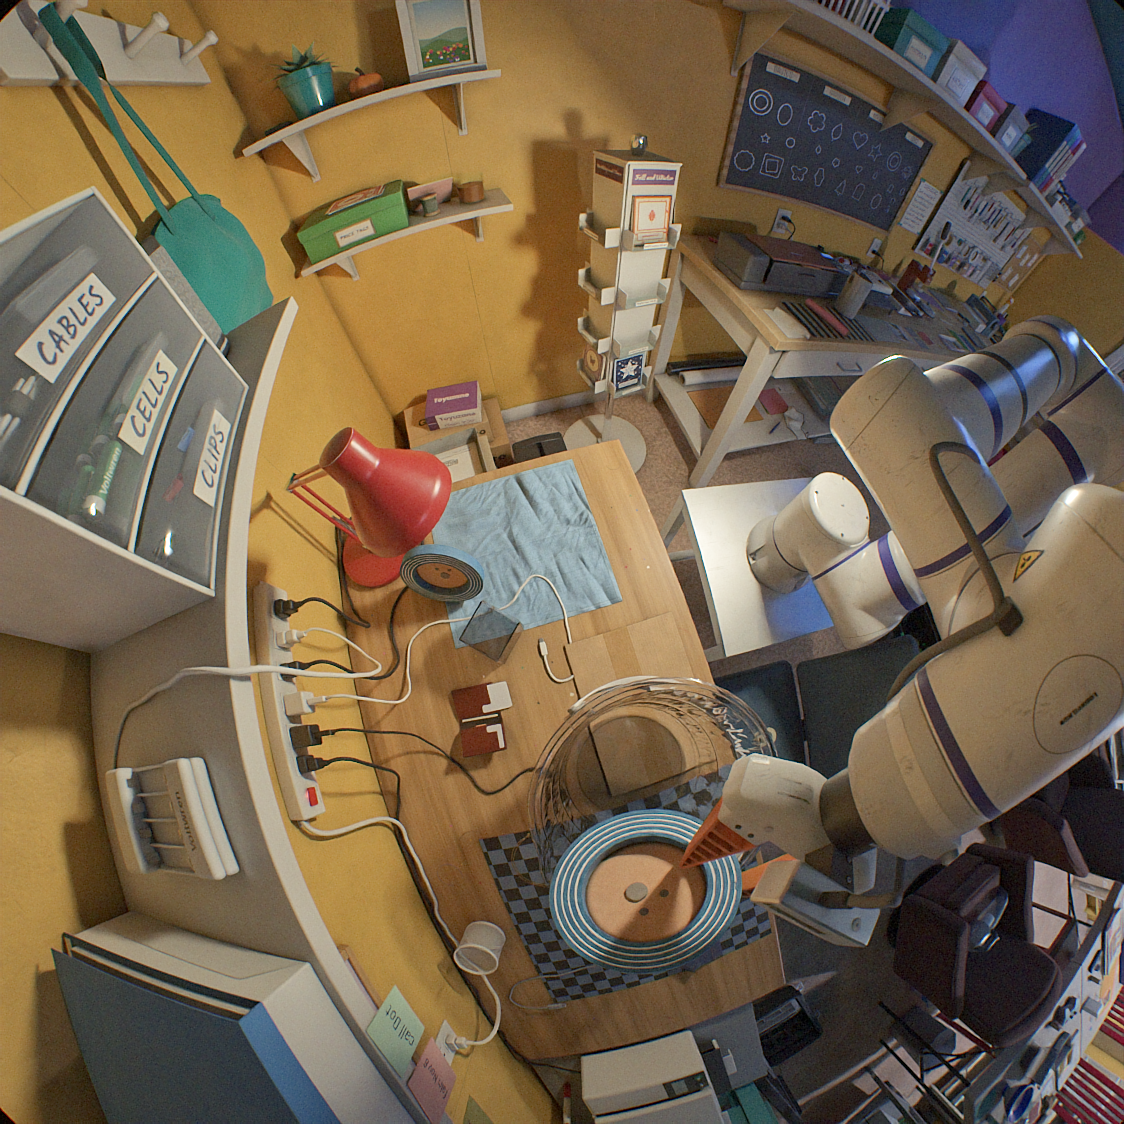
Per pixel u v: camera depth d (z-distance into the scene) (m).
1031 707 0.063
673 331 1.376
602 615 0.725
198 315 0.180
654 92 0.452
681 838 0.256
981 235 0.666
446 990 0.389
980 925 0.454
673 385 1.595
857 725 0.674
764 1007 0.756
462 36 0.222
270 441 0.549
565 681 0.683
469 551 0.765
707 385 1.602
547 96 0.452
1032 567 0.079
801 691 0.908
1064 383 0.160
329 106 0.274
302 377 0.694
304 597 0.590
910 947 0.639
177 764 0.108
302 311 0.684
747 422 1.535
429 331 1.155
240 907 0.100
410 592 0.740
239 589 0.174
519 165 0.657
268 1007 0.053
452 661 0.697
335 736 0.545
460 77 0.295
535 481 0.814
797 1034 0.624
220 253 0.260
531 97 0.449
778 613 0.840
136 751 0.123
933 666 0.126
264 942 0.093
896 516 0.202
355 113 0.354
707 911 0.191
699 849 0.218
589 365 1.200
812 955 0.892
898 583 0.514
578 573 0.750
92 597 0.097
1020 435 1.455
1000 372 0.157
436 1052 0.100
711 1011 0.407
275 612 0.447
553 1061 0.371
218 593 0.161
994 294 1.057
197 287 0.243
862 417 0.198
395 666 0.665
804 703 0.886
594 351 1.129
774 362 0.900
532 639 0.711
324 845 0.380
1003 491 0.318
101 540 0.079
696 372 1.544
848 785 0.151
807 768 0.185
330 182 0.509
